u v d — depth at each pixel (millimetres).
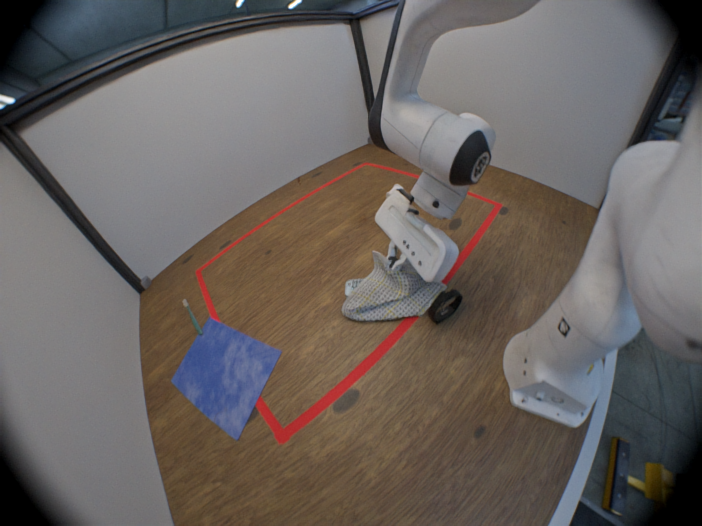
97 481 127
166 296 634
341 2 2405
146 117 473
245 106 717
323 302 510
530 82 482
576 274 180
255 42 577
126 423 255
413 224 381
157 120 508
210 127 667
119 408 265
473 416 277
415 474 233
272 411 345
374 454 270
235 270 651
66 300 273
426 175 343
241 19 464
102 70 281
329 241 658
